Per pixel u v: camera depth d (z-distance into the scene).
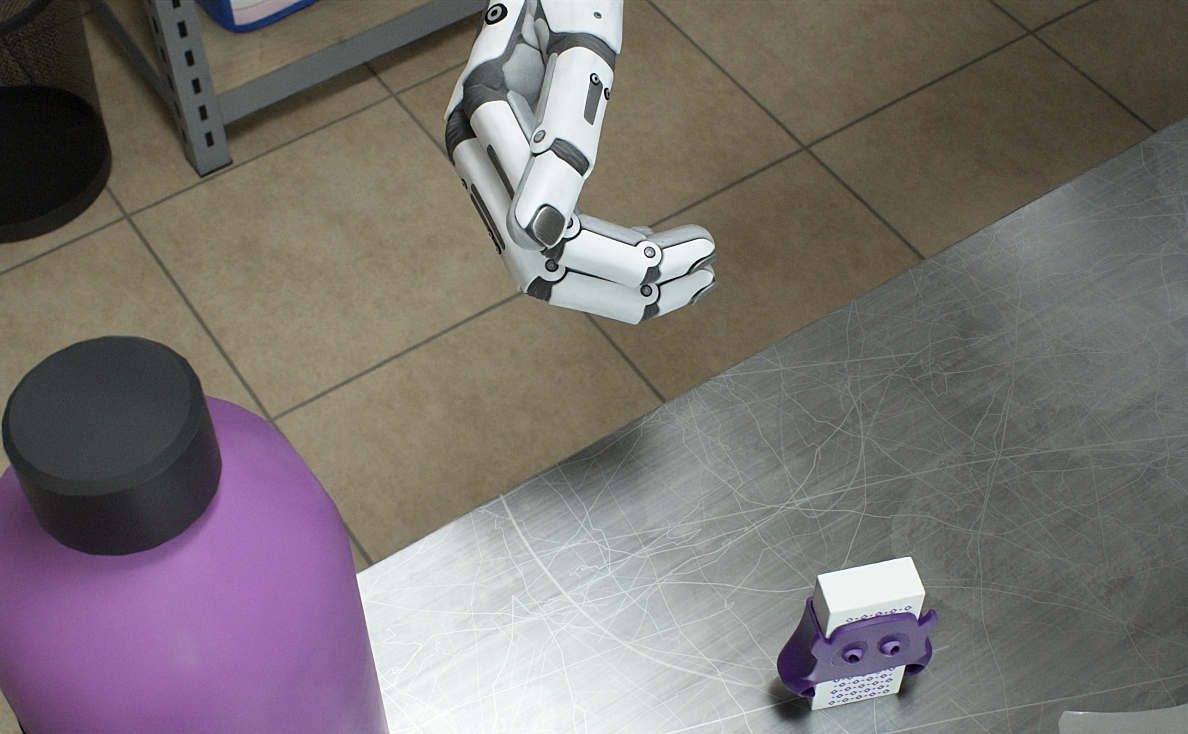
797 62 2.023
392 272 1.840
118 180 1.930
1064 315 0.645
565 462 0.610
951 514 0.593
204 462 0.337
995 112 1.966
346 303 1.815
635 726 0.548
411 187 1.914
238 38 1.917
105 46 2.064
